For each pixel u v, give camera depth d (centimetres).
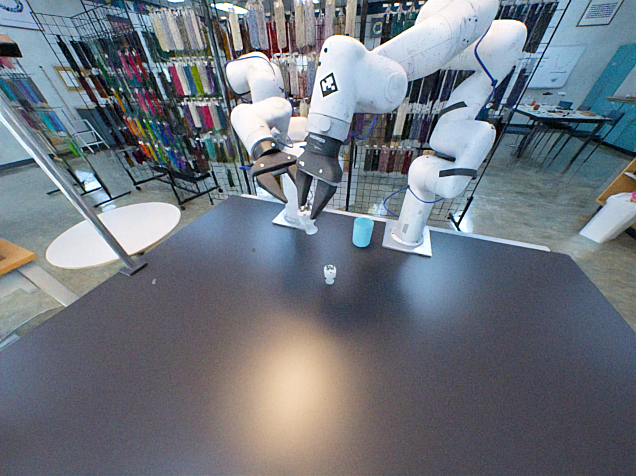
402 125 176.9
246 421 39.7
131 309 59.4
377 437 37.7
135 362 48.3
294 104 422.3
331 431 38.4
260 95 59.7
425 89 159.9
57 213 271.7
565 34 510.5
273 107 50.2
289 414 40.4
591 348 49.1
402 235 77.8
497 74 47.6
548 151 445.9
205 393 43.3
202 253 77.8
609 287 165.5
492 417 39.6
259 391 43.4
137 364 47.9
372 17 612.2
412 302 59.7
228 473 34.5
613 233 201.0
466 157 52.2
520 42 42.9
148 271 71.0
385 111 35.8
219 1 565.9
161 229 114.3
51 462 35.8
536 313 56.4
